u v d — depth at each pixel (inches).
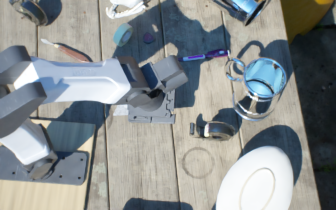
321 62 82.27
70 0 50.19
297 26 77.15
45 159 38.90
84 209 43.21
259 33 49.30
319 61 82.33
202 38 49.02
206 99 46.85
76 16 49.59
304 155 45.17
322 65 81.85
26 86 27.99
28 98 27.78
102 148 45.06
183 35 49.10
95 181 44.04
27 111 28.80
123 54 48.29
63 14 49.64
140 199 43.59
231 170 40.51
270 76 44.75
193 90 47.14
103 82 32.52
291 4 68.92
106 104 46.52
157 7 50.11
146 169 44.49
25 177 43.11
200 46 48.72
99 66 33.10
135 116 42.23
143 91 35.35
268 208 38.98
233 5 47.04
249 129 45.92
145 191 43.83
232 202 39.07
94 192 43.71
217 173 44.48
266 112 44.42
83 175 43.24
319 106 79.65
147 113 41.69
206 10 50.09
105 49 48.44
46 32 48.94
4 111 28.08
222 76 47.68
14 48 28.79
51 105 46.38
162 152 45.04
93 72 32.25
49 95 29.76
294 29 77.70
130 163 44.65
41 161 38.73
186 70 47.83
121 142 45.30
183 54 48.40
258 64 42.95
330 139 77.82
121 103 35.64
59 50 48.30
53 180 43.06
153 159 44.81
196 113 46.36
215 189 43.99
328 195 74.88
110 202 43.52
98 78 32.38
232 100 46.52
